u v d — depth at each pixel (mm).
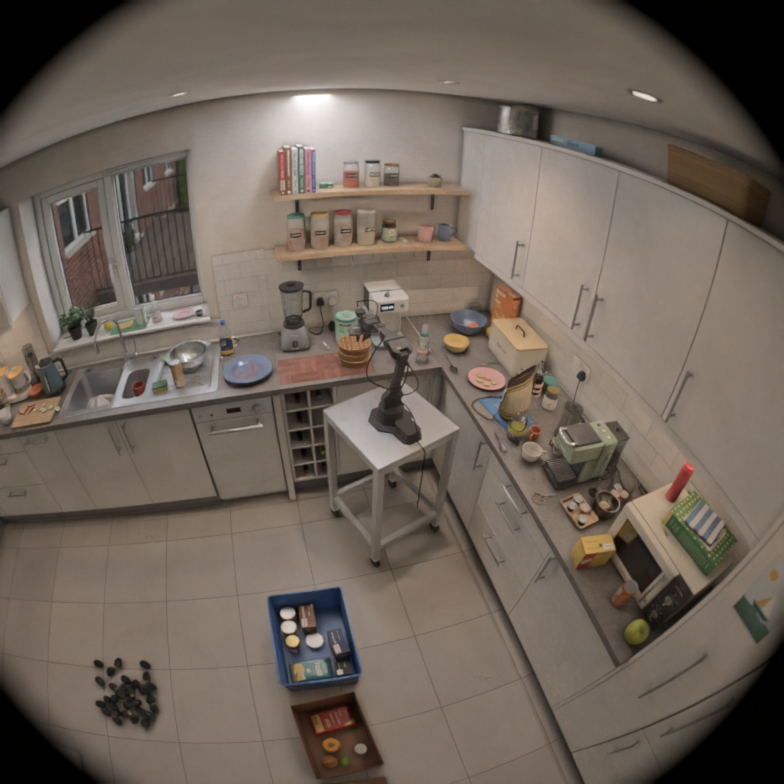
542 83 878
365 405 2202
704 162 816
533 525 1698
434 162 2245
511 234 1968
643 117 930
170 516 2588
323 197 2233
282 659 1853
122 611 1981
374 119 2004
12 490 2073
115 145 1659
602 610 1233
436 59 763
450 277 2751
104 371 2319
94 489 2276
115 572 2184
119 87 633
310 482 2827
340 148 2073
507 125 1803
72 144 1540
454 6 323
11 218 1618
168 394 2150
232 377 2215
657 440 1586
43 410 1958
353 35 528
